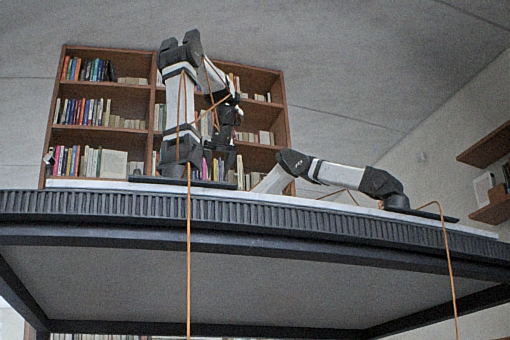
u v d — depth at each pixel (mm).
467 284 1115
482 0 1755
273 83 2587
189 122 852
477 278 895
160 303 1393
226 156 1187
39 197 663
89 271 1050
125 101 2389
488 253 818
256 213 727
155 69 2304
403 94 2621
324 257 804
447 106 2614
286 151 1163
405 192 3196
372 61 2341
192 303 1395
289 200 787
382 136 3168
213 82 1035
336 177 1047
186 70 844
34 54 2288
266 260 976
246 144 2347
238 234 755
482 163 2295
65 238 707
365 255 797
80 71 2288
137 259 968
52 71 2467
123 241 729
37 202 662
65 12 1981
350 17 2002
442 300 1310
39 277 1089
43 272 1048
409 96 2632
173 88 855
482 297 1164
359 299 1325
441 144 2730
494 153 2165
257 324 1755
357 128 3096
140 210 687
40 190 661
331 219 749
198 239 740
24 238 698
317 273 1067
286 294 1277
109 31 2163
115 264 1001
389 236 768
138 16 2060
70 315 1567
